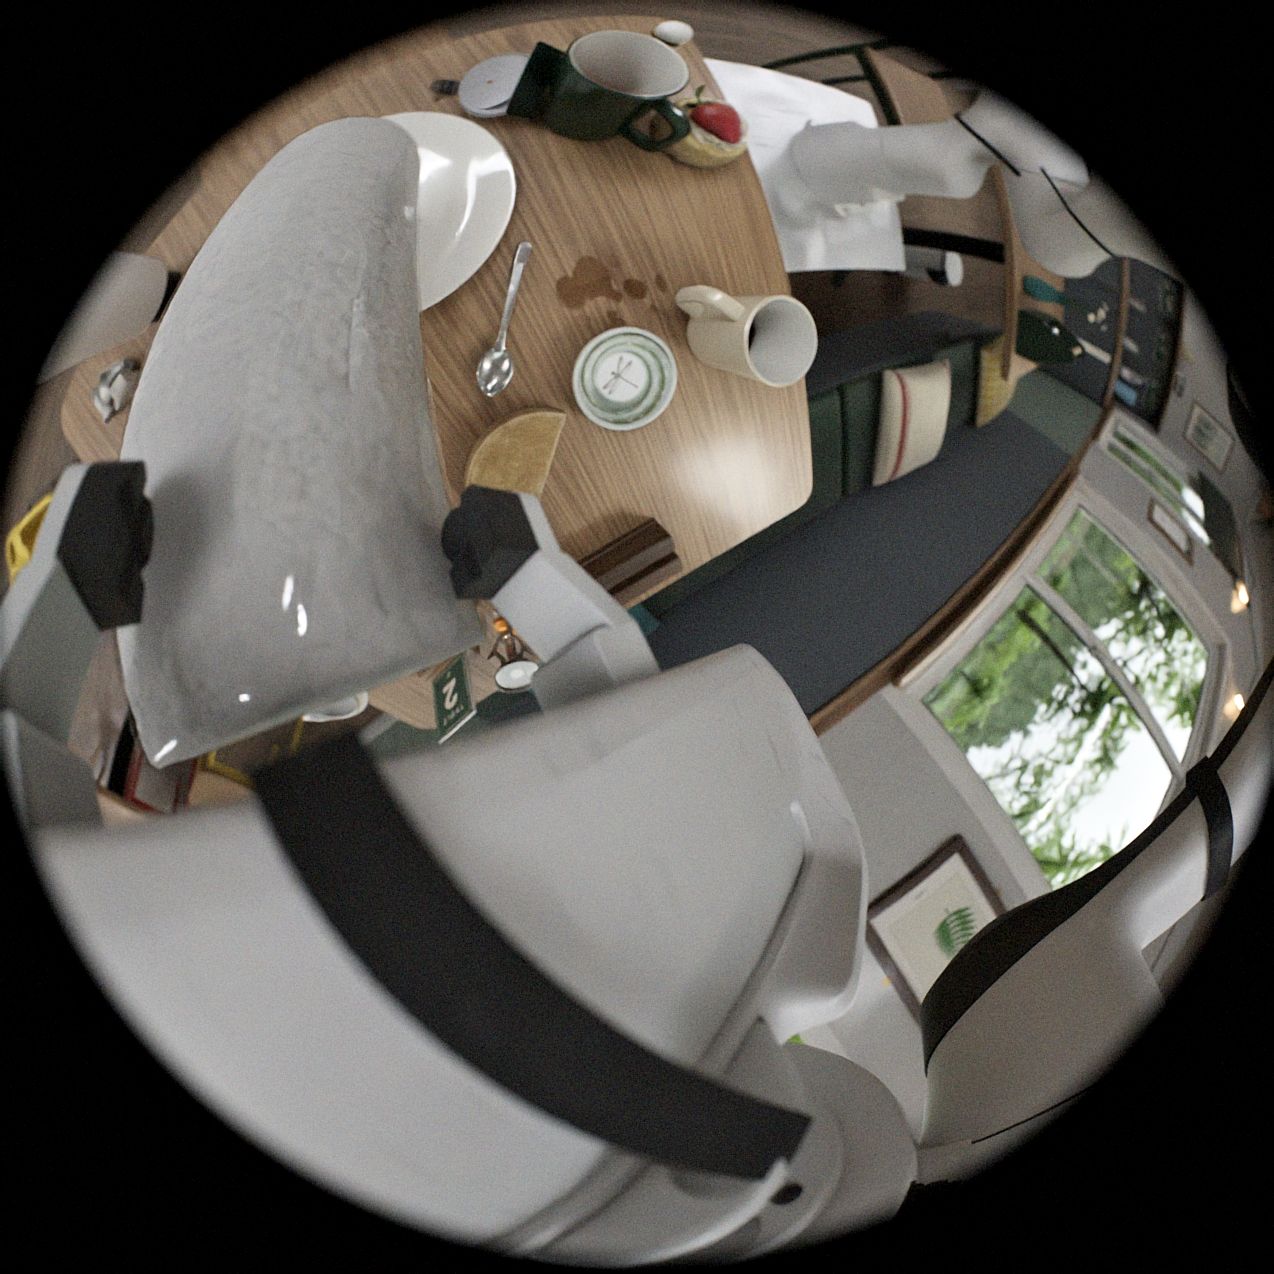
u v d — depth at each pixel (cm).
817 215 25.4
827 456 84.0
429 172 8.5
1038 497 75.8
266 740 114.8
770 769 7.0
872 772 69.3
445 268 15.4
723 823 5.1
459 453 27.6
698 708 6.0
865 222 26.0
